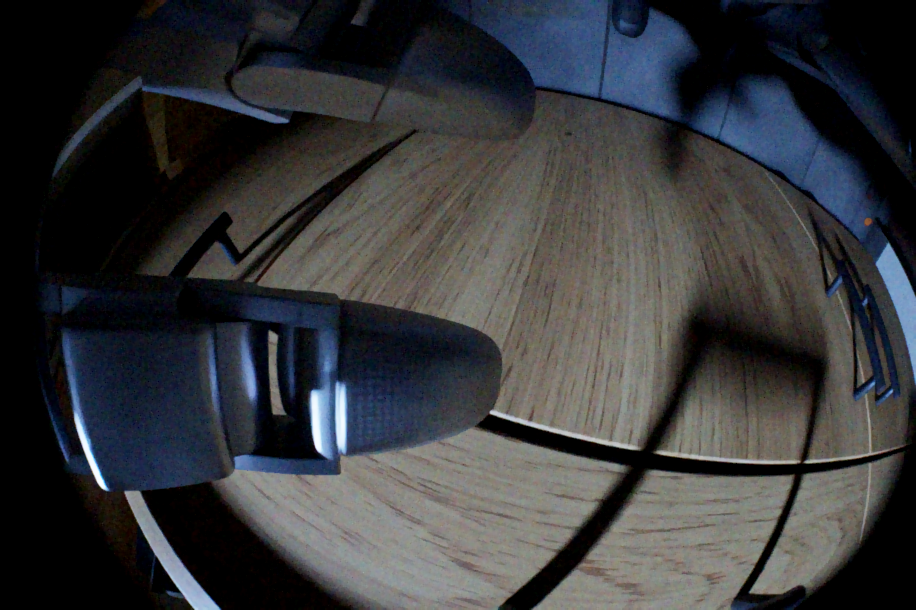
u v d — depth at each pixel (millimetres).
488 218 179
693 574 56
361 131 295
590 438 100
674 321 131
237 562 54
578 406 109
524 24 444
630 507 81
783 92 271
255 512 73
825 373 96
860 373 84
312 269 156
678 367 116
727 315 132
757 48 240
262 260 164
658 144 280
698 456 89
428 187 203
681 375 113
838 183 292
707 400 104
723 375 110
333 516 80
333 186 215
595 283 147
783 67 226
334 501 84
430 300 141
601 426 103
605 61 455
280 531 71
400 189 204
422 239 168
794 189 285
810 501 51
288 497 81
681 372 114
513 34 470
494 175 212
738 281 148
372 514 82
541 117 304
